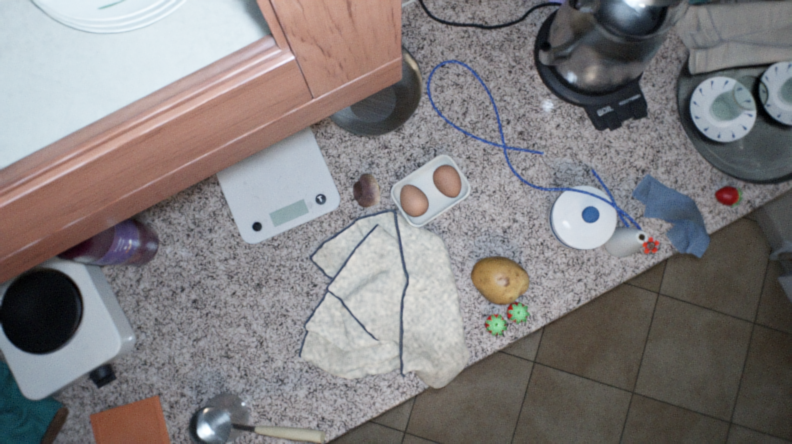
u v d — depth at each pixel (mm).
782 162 896
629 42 745
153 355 858
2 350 801
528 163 897
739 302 1768
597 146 901
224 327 864
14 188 257
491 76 914
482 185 893
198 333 863
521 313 835
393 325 825
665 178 896
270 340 862
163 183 333
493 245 881
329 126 903
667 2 661
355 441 1712
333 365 841
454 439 1714
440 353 828
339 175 893
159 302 868
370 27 276
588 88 854
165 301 868
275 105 308
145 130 263
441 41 921
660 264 1781
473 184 893
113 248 736
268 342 862
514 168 896
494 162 897
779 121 904
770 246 1790
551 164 897
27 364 799
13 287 803
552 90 896
